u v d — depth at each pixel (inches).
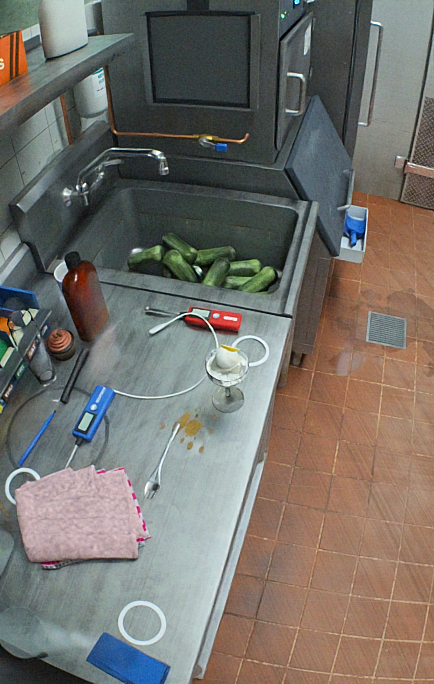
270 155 50.71
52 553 25.77
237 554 52.23
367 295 92.33
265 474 68.87
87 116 43.43
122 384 36.62
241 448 33.25
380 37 57.88
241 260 59.68
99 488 29.86
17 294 37.23
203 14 37.89
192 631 24.85
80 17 28.32
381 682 47.51
